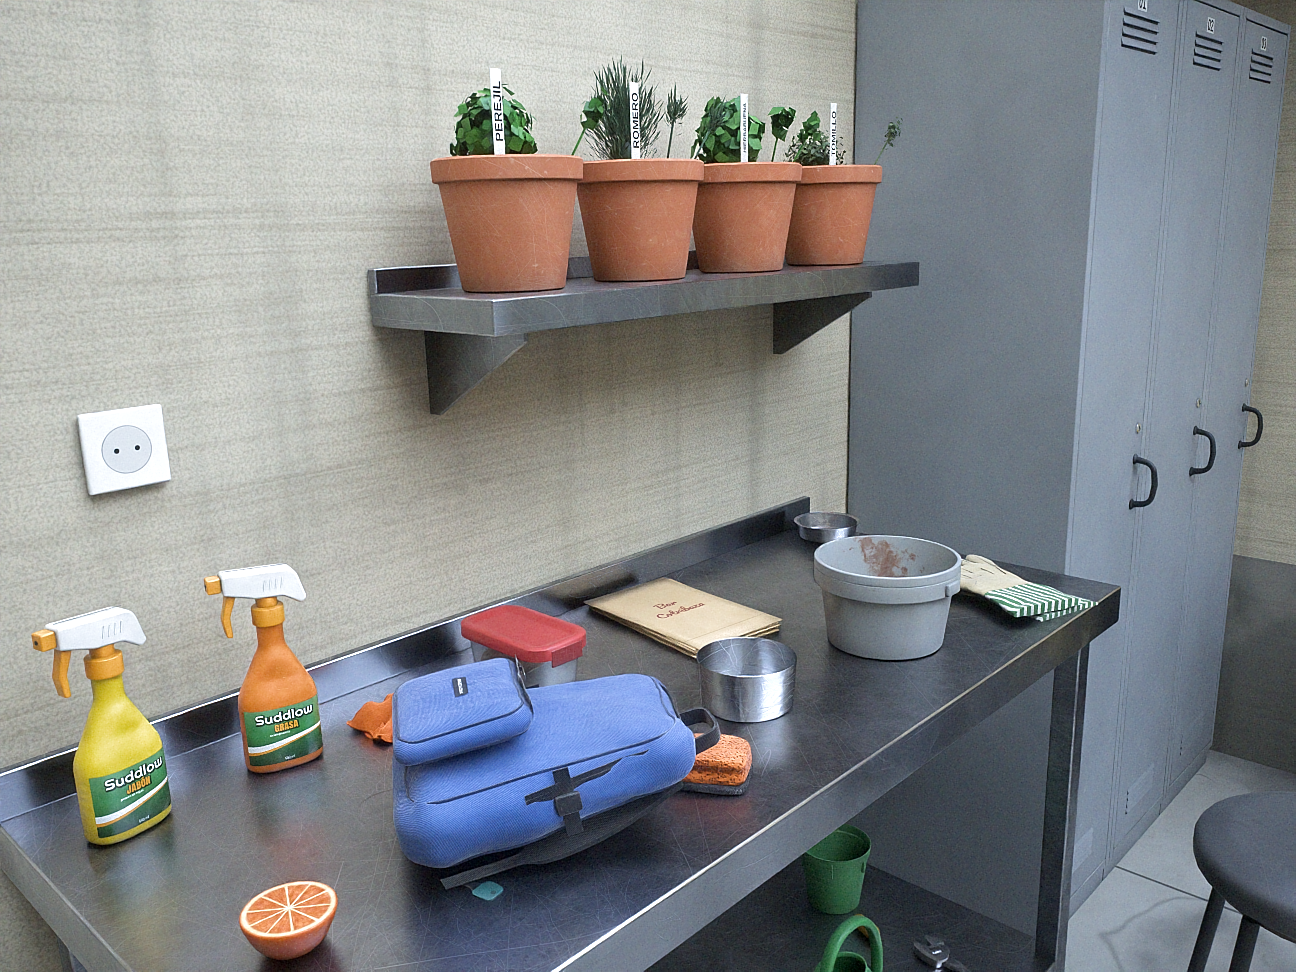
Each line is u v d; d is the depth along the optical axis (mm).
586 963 868
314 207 1253
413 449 1403
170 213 1135
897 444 2075
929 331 1982
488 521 1512
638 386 1694
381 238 1323
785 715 1264
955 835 2157
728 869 996
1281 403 2617
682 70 1662
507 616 1426
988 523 1975
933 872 2212
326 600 1341
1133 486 2083
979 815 2109
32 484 1077
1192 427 2297
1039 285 1825
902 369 2036
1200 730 2700
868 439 2117
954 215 1905
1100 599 1614
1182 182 2034
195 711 1211
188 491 1193
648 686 1067
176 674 1214
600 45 1534
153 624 1187
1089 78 1706
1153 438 2127
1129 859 2414
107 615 1010
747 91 1780
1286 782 2718
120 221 1100
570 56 1497
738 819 1049
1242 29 2155
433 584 1459
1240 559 2747
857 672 1378
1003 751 2045
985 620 1541
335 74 1247
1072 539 1896
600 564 1691
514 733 952
